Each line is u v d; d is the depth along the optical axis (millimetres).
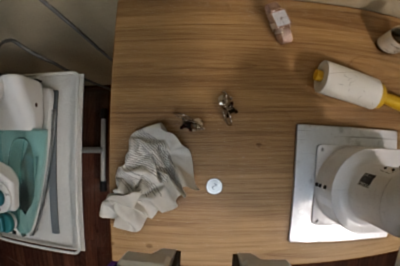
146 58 495
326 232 471
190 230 486
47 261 1396
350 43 486
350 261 1354
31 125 464
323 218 466
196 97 491
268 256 481
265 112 487
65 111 539
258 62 489
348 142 473
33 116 462
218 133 488
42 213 535
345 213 396
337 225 470
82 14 557
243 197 485
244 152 486
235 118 488
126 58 496
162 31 495
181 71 492
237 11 492
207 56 492
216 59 491
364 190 344
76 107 515
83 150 1300
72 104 538
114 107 494
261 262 105
